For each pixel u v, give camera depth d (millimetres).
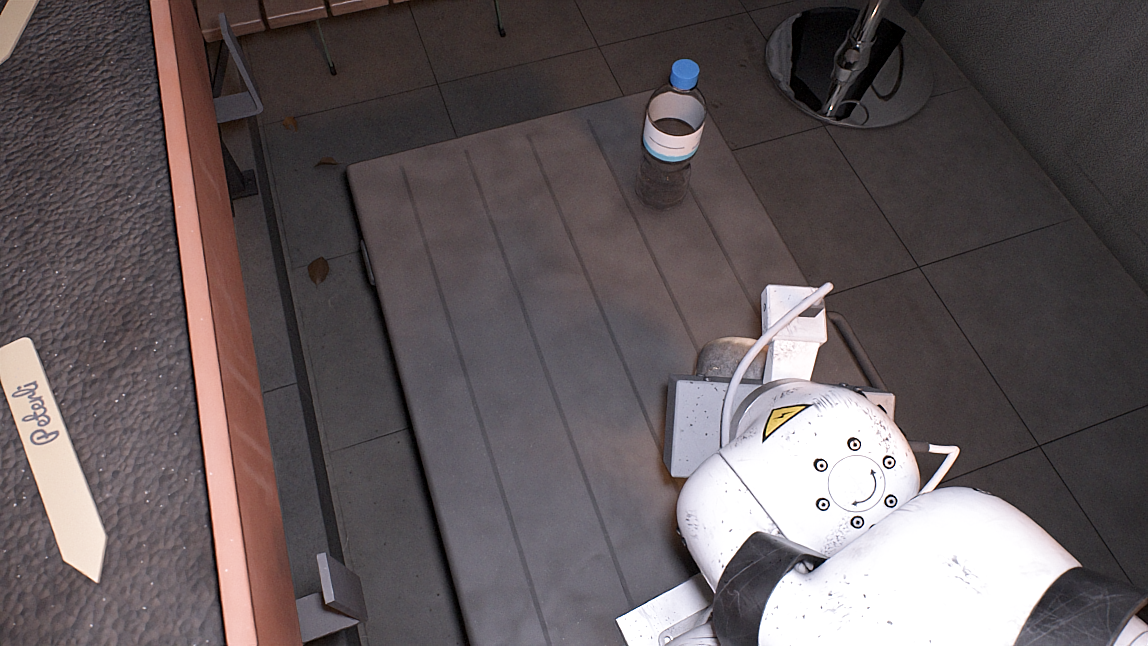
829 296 1474
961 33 1748
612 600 666
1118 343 1436
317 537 1134
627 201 880
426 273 827
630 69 1764
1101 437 1343
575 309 809
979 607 264
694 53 1794
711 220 869
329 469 1286
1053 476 1306
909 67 1759
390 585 1197
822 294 417
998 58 1668
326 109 1685
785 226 1554
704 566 355
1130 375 1403
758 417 406
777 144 1661
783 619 302
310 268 1465
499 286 821
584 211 872
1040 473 1308
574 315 805
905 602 279
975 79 1748
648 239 855
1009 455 1323
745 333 799
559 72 1755
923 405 1366
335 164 1601
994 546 279
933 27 1827
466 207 872
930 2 1813
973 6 1693
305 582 1102
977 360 1412
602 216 869
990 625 258
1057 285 1497
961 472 1306
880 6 1602
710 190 891
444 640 1160
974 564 276
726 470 376
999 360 1413
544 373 771
